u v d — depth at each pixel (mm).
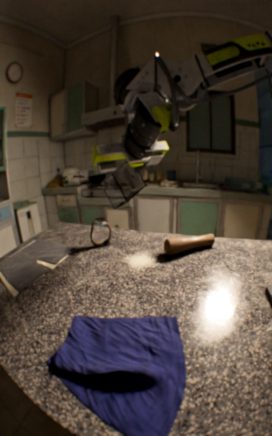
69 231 664
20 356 169
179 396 147
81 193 1988
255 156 1698
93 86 1953
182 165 2028
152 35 1627
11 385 495
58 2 855
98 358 200
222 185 1555
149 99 239
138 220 1787
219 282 351
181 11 1331
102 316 282
